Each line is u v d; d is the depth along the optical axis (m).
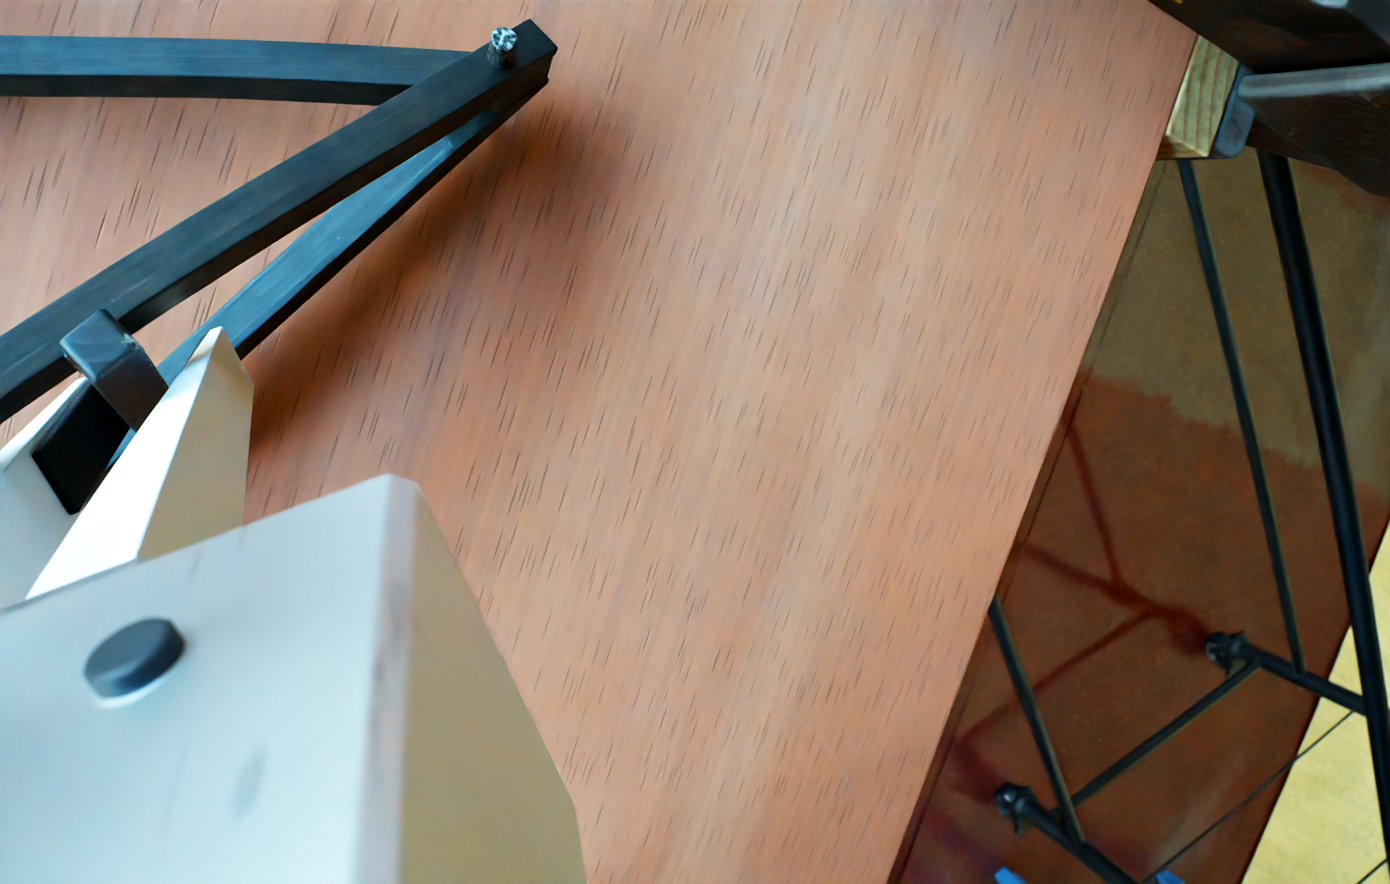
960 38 0.263
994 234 0.279
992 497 0.297
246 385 0.185
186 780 0.054
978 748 1.734
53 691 0.066
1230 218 1.695
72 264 0.203
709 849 0.287
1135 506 1.748
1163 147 0.305
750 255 0.255
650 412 0.254
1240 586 1.882
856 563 0.285
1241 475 1.824
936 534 0.292
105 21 0.196
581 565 0.256
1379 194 0.330
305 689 0.058
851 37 0.252
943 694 0.305
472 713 0.071
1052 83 0.275
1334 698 1.612
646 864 0.280
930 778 1.710
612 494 0.255
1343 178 1.774
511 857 0.067
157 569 0.076
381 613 0.063
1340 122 0.288
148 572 0.076
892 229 0.267
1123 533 1.751
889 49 0.257
